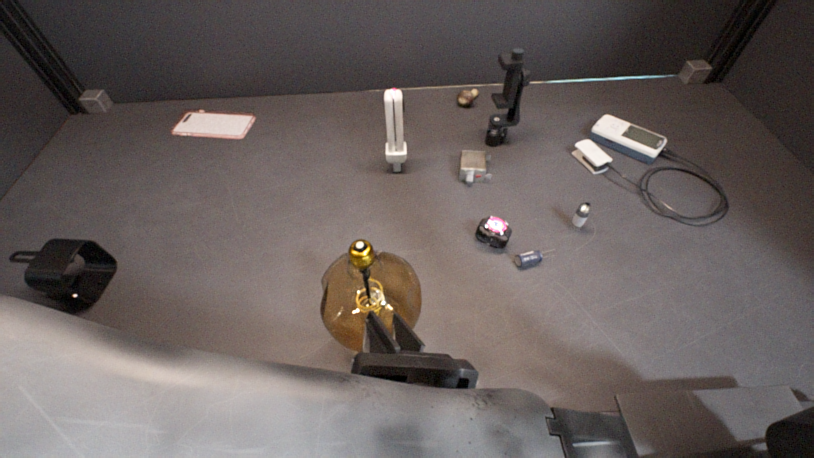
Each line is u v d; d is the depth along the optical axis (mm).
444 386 310
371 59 803
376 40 772
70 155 747
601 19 759
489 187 663
